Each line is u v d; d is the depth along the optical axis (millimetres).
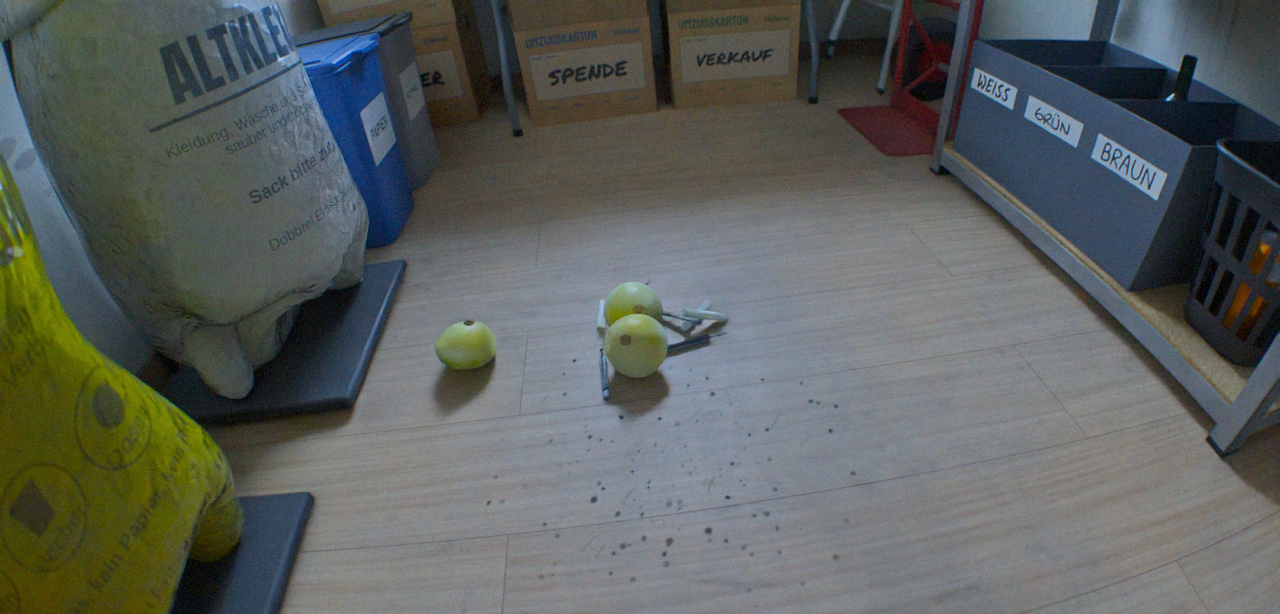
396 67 1256
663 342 808
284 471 734
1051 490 623
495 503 679
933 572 565
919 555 582
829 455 699
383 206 1162
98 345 758
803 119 1620
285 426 803
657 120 1695
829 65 2067
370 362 907
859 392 777
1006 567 558
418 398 833
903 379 789
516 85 2123
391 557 626
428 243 1208
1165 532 555
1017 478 642
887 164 1345
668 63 1788
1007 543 579
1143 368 756
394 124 1302
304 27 1520
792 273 1012
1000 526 596
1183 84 902
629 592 580
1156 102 780
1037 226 962
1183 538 544
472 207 1328
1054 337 827
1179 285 786
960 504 625
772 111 1690
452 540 641
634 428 759
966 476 653
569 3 1510
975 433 702
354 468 734
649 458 718
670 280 1024
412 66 1370
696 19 1588
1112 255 806
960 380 777
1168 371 745
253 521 631
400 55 1284
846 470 679
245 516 637
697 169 1391
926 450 690
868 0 1747
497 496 687
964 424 715
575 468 714
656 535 632
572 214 1254
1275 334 573
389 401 832
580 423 773
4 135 542
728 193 1276
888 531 609
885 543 598
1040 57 1093
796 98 1775
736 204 1232
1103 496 606
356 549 635
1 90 518
